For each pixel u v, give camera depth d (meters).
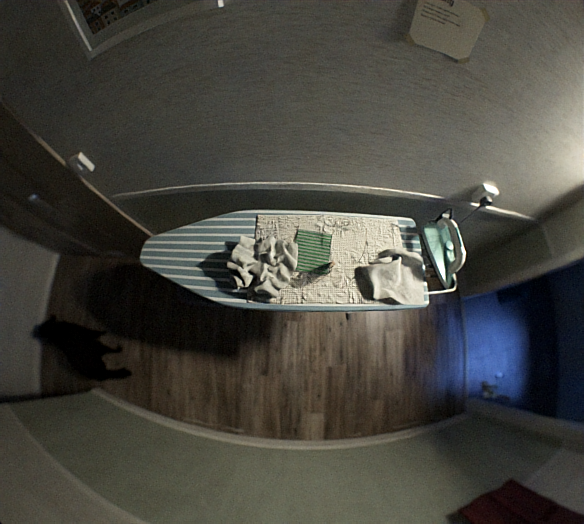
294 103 0.385
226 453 0.841
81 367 0.743
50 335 0.713
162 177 0.599
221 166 0.579
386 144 0.480
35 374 0.865
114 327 1.299
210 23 0.194
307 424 1.129
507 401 1.064
